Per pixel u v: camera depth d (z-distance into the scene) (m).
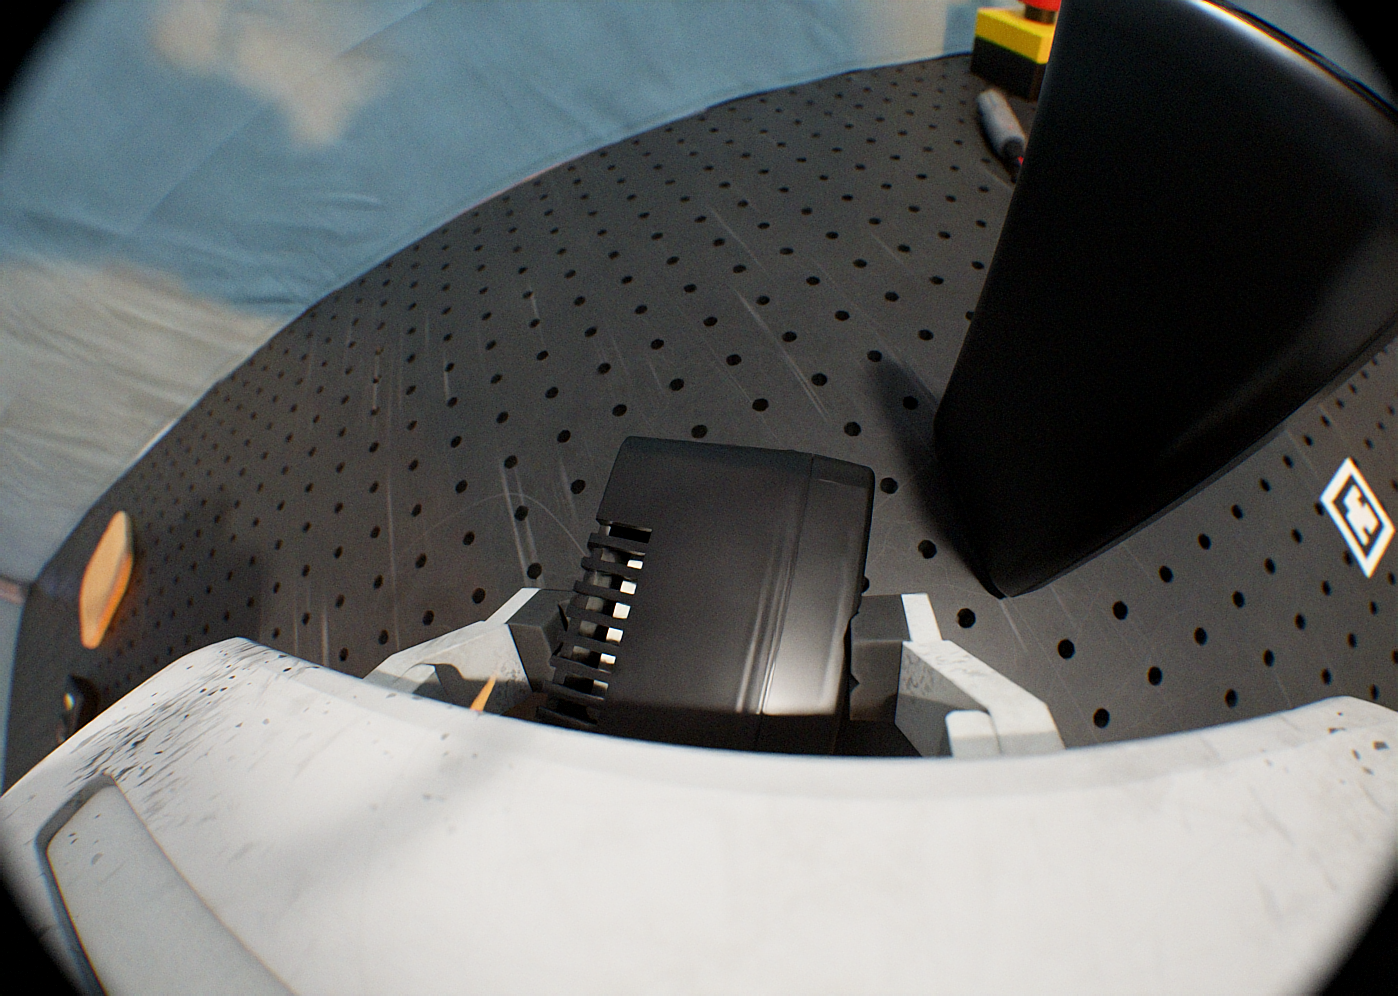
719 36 0.259
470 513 0.185
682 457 0.098
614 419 0.190
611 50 0.243
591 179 0.281
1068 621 0.126
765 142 0.264
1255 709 0.095
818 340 0.188
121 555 0.234
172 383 0.276
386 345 0.250
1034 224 0.073
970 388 0.120
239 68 0.152
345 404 0.236
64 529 0.298
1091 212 0.058
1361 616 0.089
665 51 0.255
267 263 0.259
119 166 0.147
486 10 0.196
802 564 0.084
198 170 0.183
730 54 0.273
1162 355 0.053
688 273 0.219
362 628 0.173
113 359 0.228
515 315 0.232
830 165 0.242
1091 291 0.064
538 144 0.285
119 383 0.246
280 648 0.177
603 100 0.272
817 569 0.084
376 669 0.075
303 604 0.184
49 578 0.287
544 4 0.204
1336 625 0.093
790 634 0.080
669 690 0.079
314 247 0.268
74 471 0.267
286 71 0.169
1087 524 0.081
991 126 0.220
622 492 0.097
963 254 0.195
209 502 0.236
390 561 0.184
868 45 0.284
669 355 0.199
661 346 0.209
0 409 0.177
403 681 0.071
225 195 0.206
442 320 0.246
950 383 0.133
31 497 0.248
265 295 0.276
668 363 0.197
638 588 0.088
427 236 0.299
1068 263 0.068
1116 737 0.107
